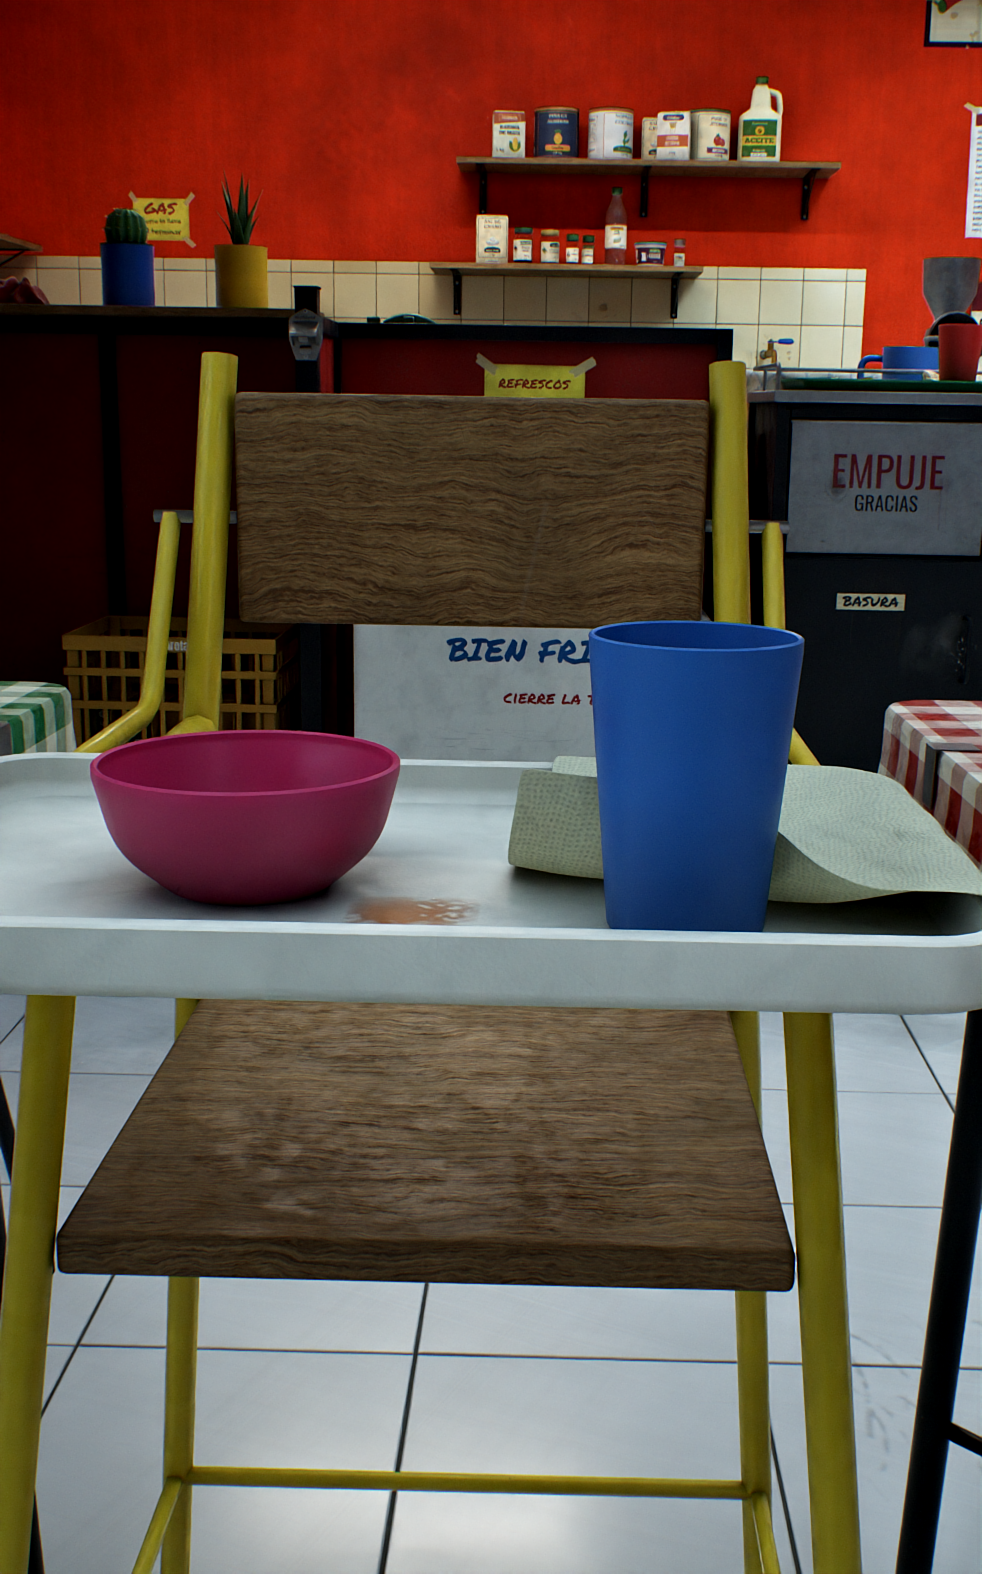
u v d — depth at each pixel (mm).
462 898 567
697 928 511
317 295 2908
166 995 485
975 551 2922
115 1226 709
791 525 2918
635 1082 870
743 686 489
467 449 935
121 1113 2205
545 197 5839
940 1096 2306
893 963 477
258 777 619
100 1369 1622
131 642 3055
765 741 500
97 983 483
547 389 3281
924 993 479
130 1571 1344
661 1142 800
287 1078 868
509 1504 1433
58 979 483
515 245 5671
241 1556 1363
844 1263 699
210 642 944
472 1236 706
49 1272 706
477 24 5715
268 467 939
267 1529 1397
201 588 941
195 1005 1010
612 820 516
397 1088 858
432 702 2950
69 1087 2285
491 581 951
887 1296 1781
